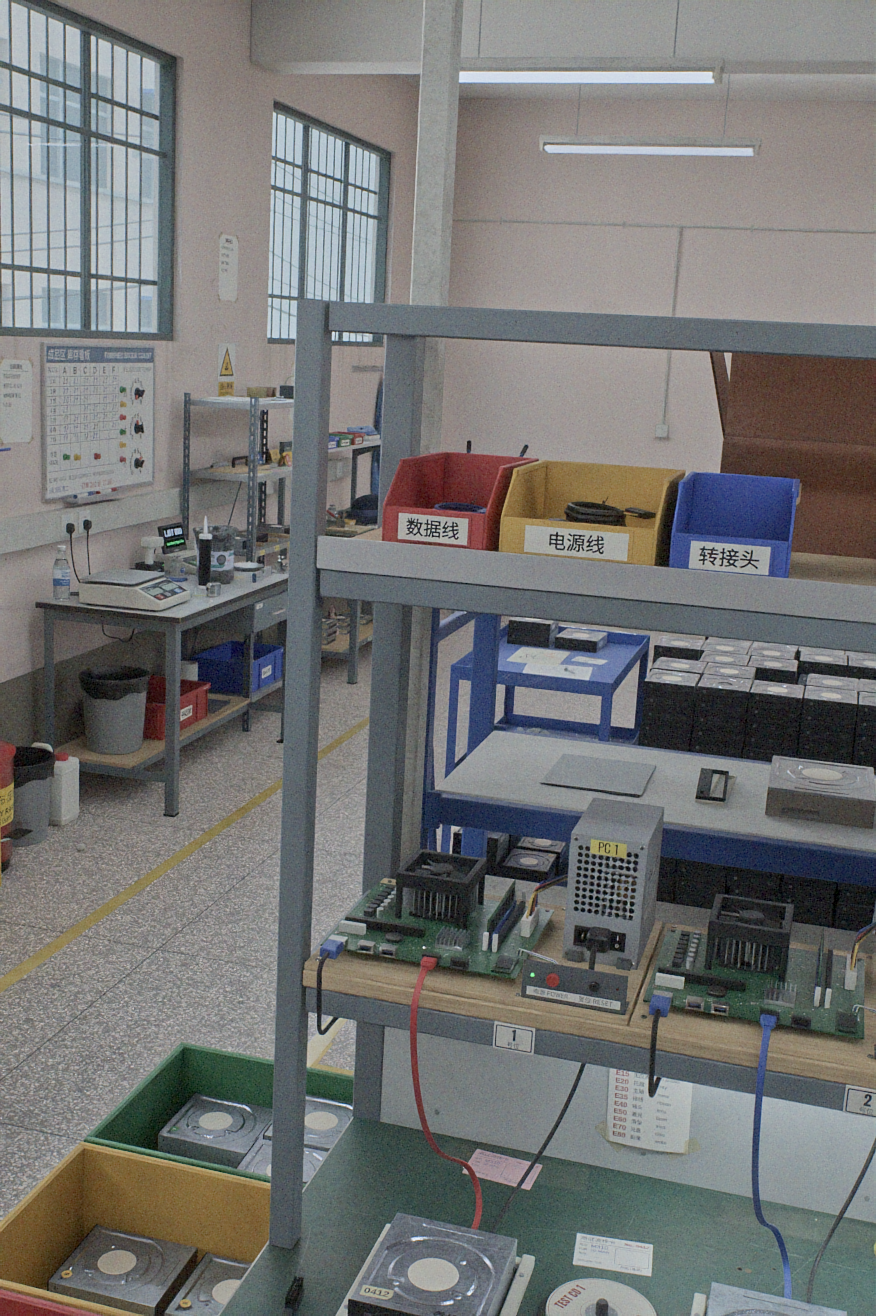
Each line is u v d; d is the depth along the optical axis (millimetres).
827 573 1507
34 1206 2071
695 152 8115
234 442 7157
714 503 1590
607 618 1420
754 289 9351
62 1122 3346
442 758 6414
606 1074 1846
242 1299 1580
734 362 1793
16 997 3949
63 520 5573
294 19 6750
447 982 1563
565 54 6438
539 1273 1651
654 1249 1706
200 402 6453
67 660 5813
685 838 1913
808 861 1873
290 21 6757
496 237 9755
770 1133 1799
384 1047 1930
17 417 5282
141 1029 3806
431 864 1759
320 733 6713
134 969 4158
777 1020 1477
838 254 9167
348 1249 1676
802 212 9179
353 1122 1947
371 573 1479
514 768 2148
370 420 9115
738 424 1827
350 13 6671
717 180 9286
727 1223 1764
